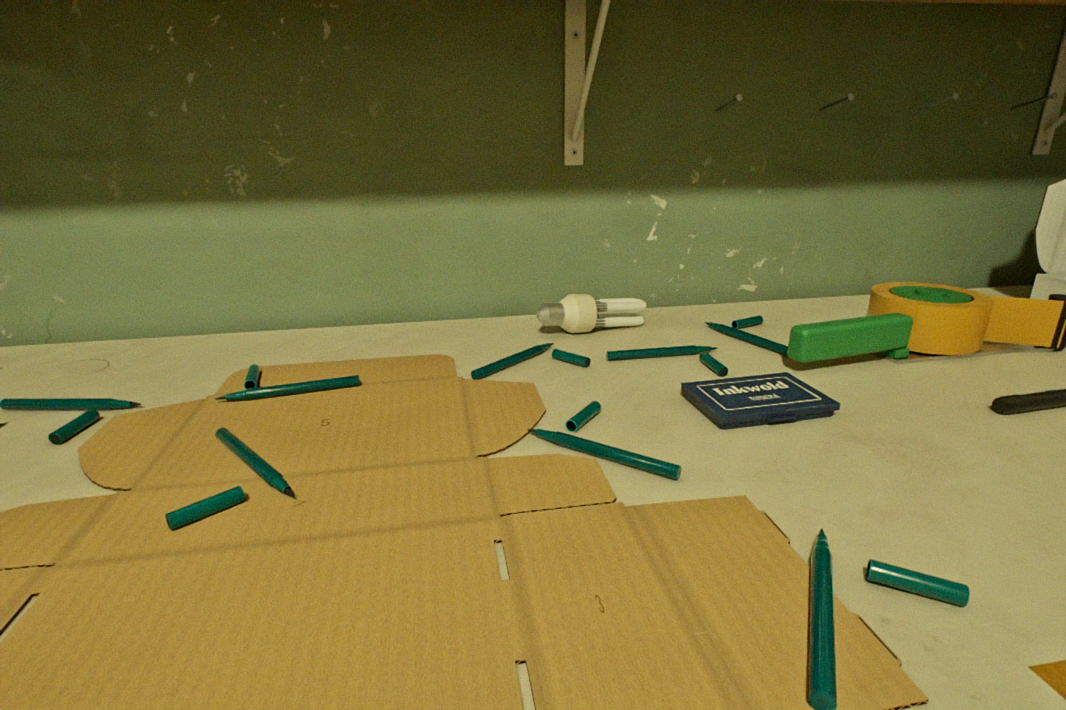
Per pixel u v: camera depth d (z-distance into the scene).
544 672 0.253
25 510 0.369
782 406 0.472
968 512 0.360
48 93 0.620
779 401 0.480
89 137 0.639
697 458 0.423
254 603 0.293
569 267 0.776
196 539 0.340
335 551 0.329
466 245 0.744
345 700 0.242
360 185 0.700
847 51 0.740
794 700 0.239
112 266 0.686
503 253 0.755
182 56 0.628
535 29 0.674
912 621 0.281
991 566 0.315
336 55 0.651
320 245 0.716
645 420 0.480
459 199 0.724
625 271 0.790
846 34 0.733
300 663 0.259
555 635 0.272
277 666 0.258
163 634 0.275
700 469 0.410
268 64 0.643
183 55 0.628
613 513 0.358
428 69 0.670
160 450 0.439
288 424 0.476
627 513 0.359
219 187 0.676
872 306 0.640
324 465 0.415
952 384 0.540
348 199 0.703
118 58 0.619
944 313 0.582
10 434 0.472
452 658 0.261
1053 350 0.618
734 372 0.574
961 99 0.786
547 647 0.266
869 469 0.407
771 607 0.286
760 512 0.357
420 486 0.389
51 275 0.679
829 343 0.558
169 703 0.242
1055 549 0.327
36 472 0.418
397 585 0.303
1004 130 0.811
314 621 0.282
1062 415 0.479
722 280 0.818
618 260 0.784
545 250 0.763
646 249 0.785
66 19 0.601
